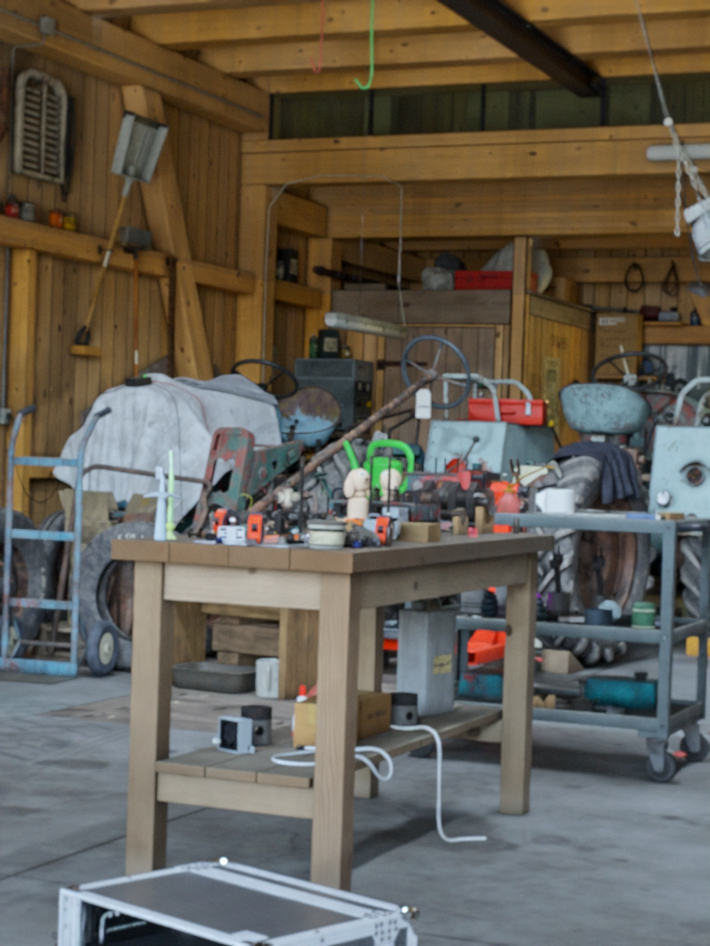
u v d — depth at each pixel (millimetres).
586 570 9284
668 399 11466
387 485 4724
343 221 13905
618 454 9152
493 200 13444
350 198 13884
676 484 10036
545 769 6118
